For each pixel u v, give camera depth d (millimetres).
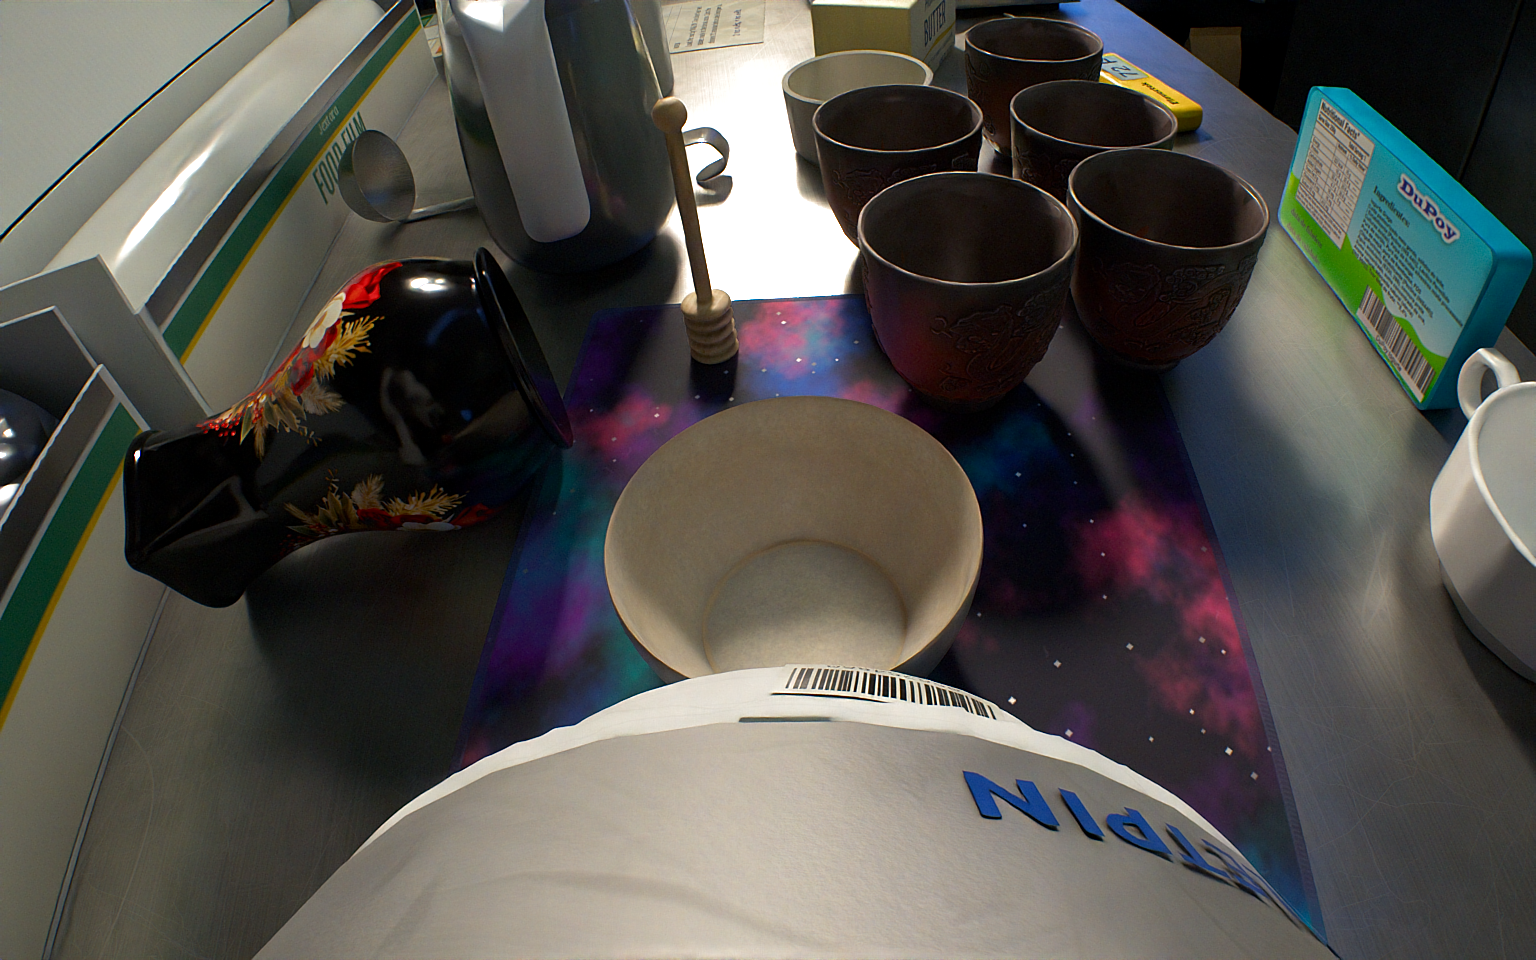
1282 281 351
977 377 275
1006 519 272
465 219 472
